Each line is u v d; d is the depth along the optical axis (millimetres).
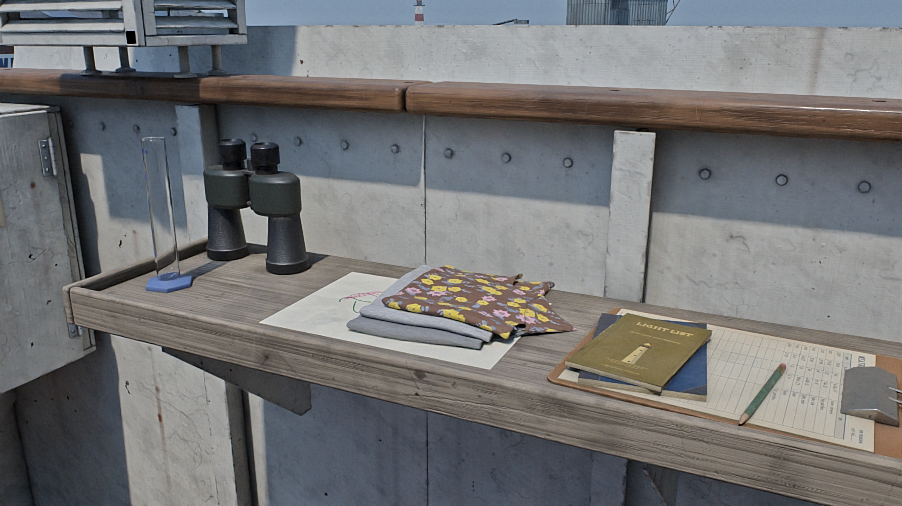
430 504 1279
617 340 791
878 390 682
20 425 1776
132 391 1551
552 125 1003
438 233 1126
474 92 967
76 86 1280
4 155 1267
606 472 1036
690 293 983
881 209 859
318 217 1216
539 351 803
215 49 1239
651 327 826
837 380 726
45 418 1721
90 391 1615
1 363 1311
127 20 1037
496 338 830
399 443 1272
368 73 1267
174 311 868
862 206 866
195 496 1555
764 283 939
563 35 1119
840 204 876
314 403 1333
